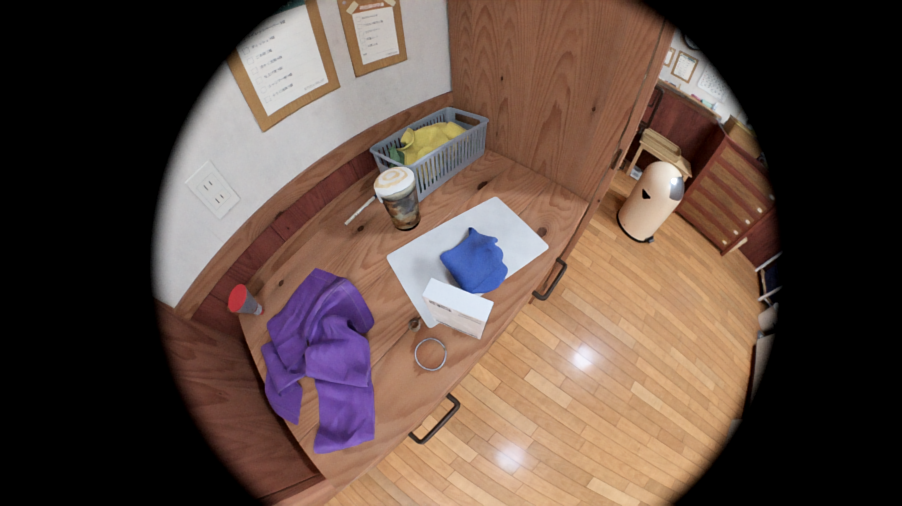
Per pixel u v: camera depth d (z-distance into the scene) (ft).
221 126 0.712
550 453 2.880
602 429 2.986
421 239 1.723
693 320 3.813
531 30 1.077
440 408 3.369
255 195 1.180
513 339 3.949
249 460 0.664
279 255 1.572
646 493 2.107
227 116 0.710
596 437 2.925
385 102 1.615
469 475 2.754
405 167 1.475
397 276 1.573
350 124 1.510
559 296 4.327
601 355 3.692
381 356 1.309
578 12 0.786
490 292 1.513
